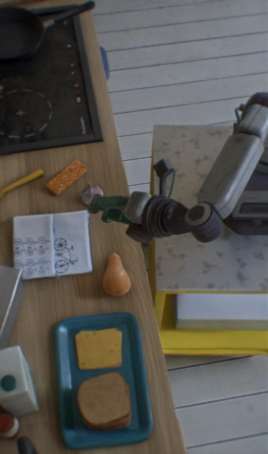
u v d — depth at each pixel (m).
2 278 1.352
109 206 0.978
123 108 2.745
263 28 3.022
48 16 1.937
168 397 1.317
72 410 1.297
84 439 1.261
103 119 1.722
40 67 1.820
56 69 1.816
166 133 1.729
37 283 1.456
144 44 2.958
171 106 2.756
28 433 1.277
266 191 1.396
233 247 1.539
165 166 0.952
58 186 1.585
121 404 1.255
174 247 1.538
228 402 2.067
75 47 1.865
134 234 0.942
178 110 2.741
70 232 1.517
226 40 2.976
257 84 2.826
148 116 2.722
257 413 2.048
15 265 1.463
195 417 2.040
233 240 1.550
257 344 1.947
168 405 1.309
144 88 2.809
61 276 1.466
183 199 1.613
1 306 1.317
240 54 2.928
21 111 1.731
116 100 2.770
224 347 1.941
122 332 1.389
